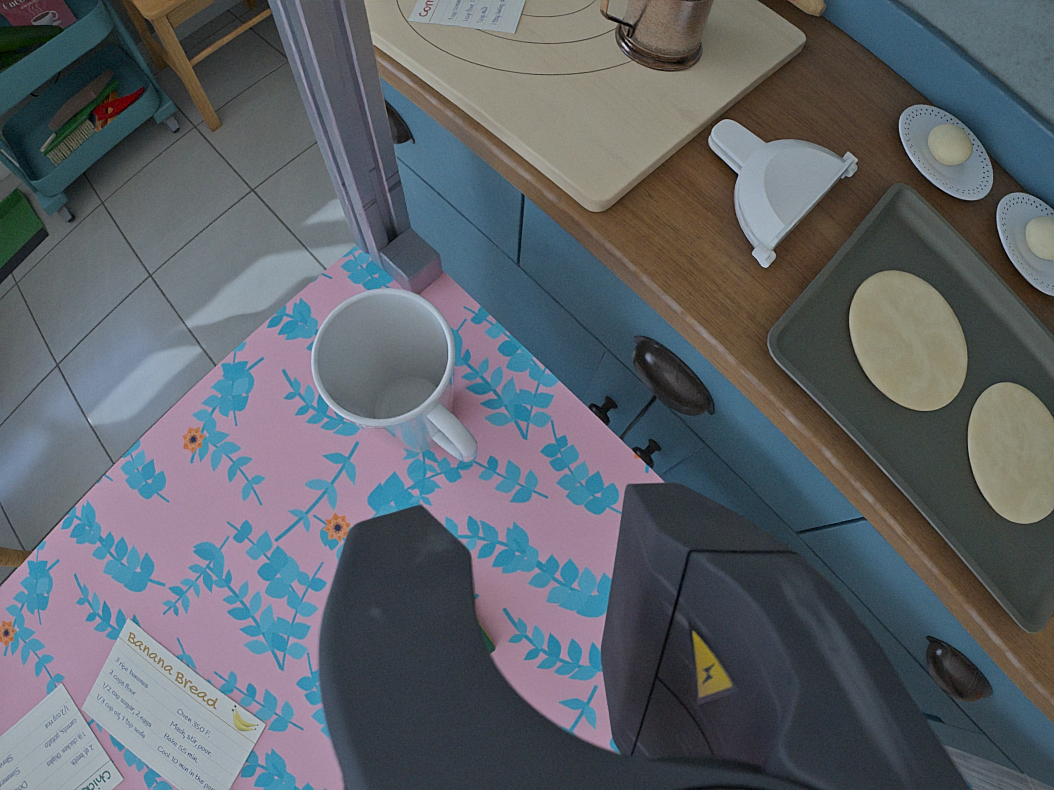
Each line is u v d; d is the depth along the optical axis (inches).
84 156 51.21
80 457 48.89
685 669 4.46
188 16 46.38
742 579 3.85
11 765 15.96
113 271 54.48
